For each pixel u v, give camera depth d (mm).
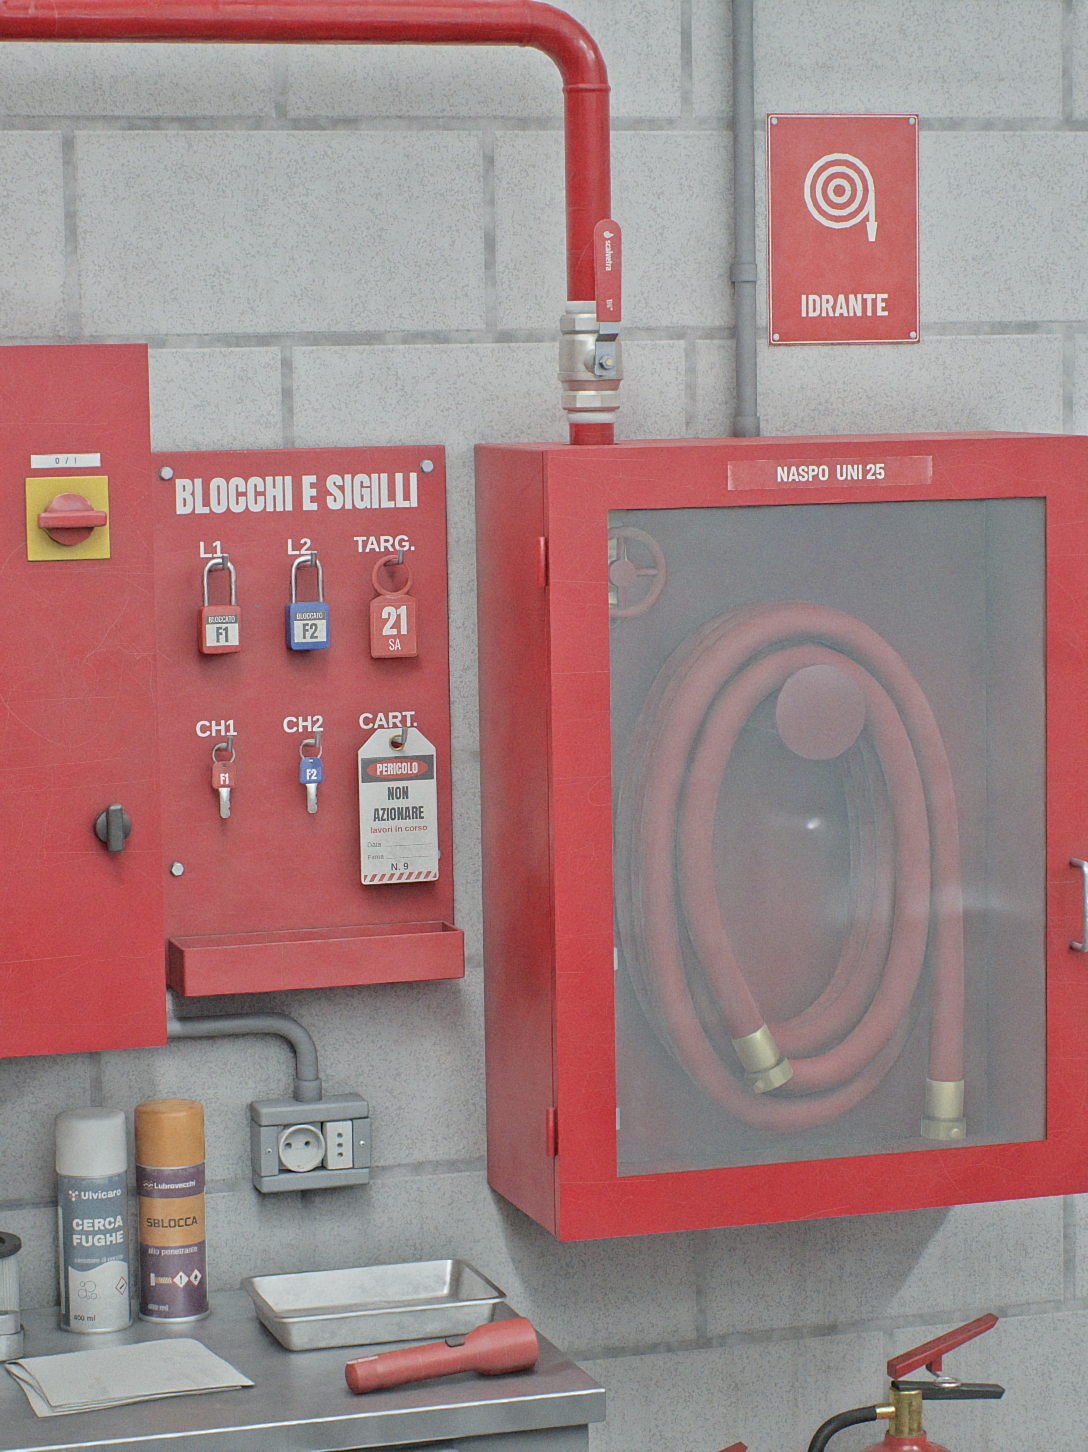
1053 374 3659
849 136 3568
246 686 3434
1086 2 3630
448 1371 3170
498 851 3471
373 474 3449
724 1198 3382
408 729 3455
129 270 3375
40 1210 3437
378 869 3457
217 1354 3275
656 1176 3359
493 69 3458
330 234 3427
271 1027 3458
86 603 3191
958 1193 3452
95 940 3223
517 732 3392
